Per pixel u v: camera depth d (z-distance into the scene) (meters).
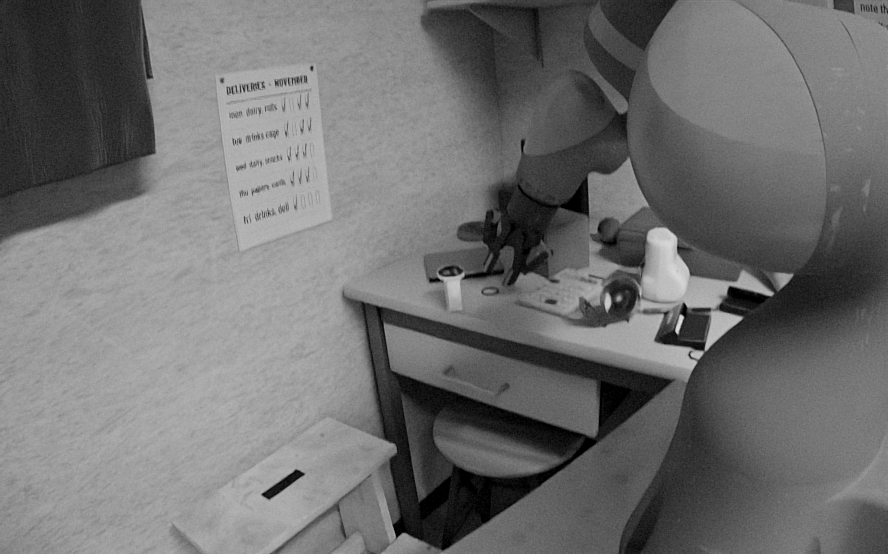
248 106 0.921
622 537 0.475
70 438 0.740
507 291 1.039
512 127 1.489
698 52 0.278
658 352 0.785
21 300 0.659
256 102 0.932
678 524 0.381
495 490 1.600
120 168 0.761
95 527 0.778
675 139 0.281
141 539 0.853
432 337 1.077
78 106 0.612
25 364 0.672
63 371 0.726
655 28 0.634
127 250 0.794
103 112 0.647
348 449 1.035
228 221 0.936
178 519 0.854
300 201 1.048
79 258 0.730
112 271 0.778
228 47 0.866
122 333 0.805
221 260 0.937
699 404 0.370
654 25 0.633
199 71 0.834
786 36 0.248
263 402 1.051
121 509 0.820
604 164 0.856
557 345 0.863
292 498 0.911
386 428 1.262
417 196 1.302
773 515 0.318
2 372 0.641
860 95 0.225
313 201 1.072
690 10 0.310
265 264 1.012
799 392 0.307
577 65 1.311
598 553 0.473
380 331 1.158
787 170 0.248
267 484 0.947
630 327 0.864
